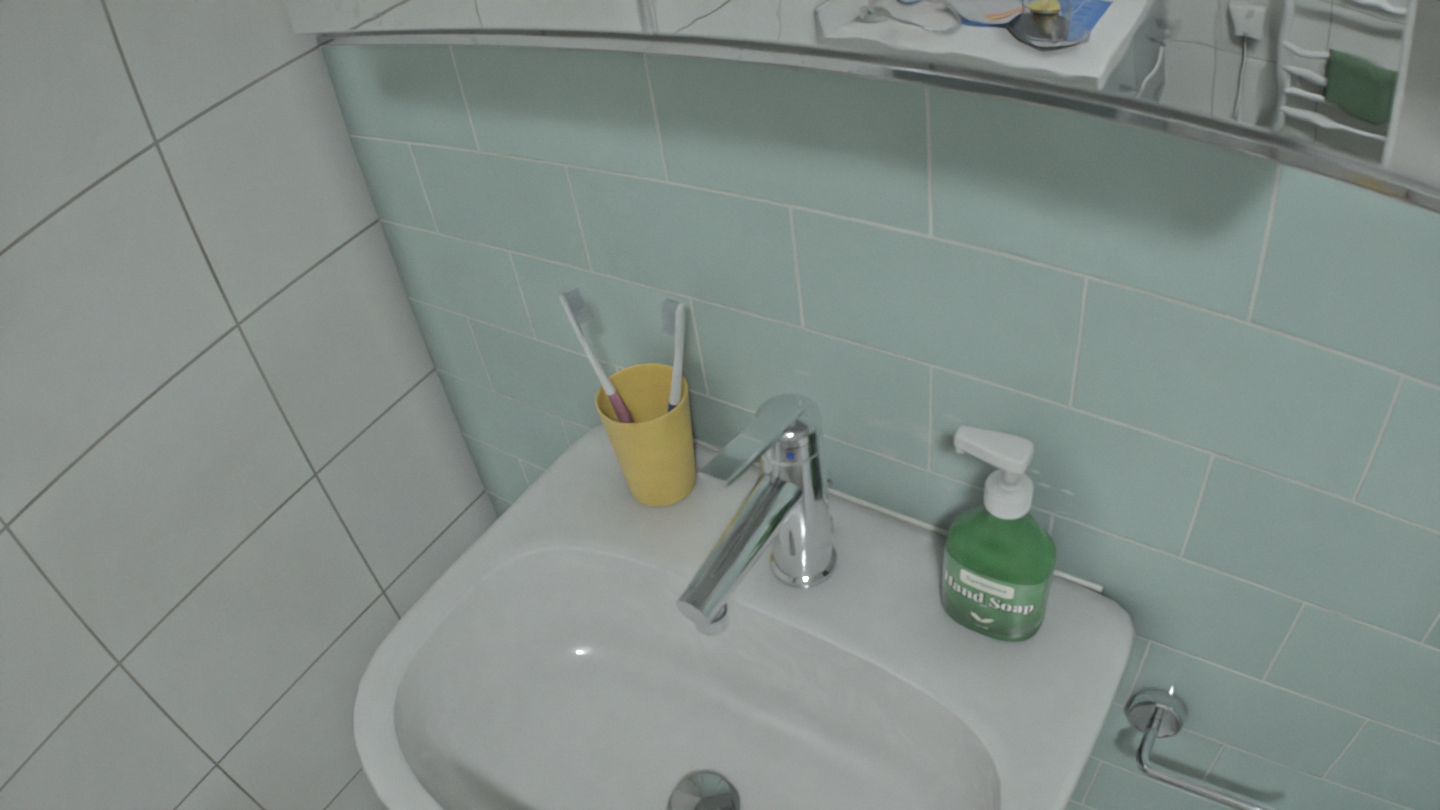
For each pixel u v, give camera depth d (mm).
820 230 601
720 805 691
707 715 769
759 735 746
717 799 695
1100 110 431
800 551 675
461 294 914
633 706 787
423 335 1018
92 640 746
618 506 791
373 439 1002
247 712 936
